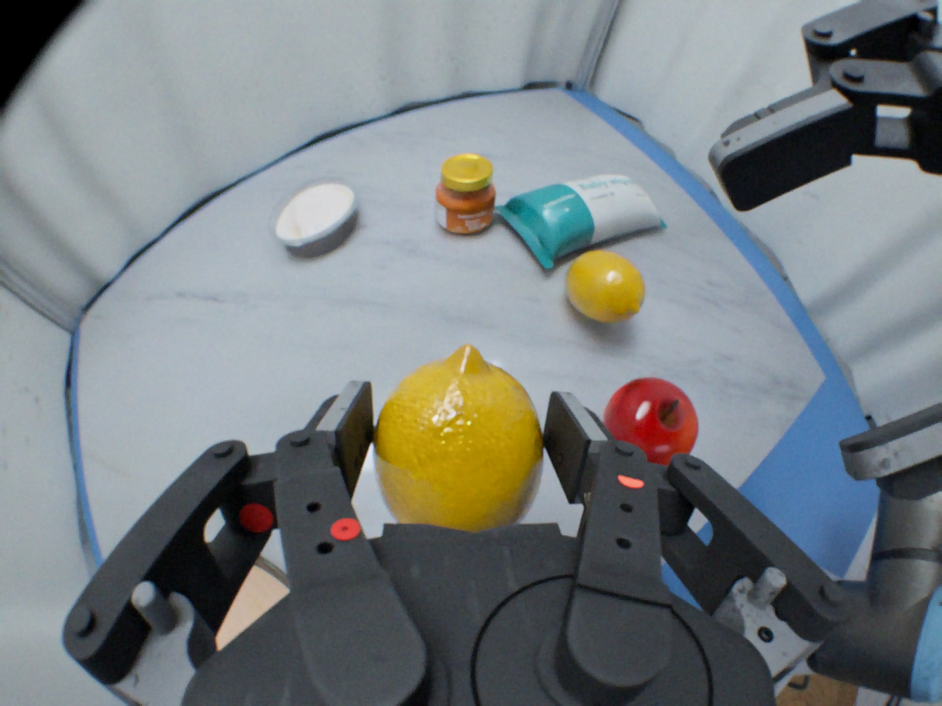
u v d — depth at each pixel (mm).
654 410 230
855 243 298
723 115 330
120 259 206
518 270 319
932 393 292
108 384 192
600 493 61
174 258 240
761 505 317
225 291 251
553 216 294
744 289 386
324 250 279
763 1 151
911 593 138
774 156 50
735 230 420
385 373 270
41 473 101
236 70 145
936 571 130
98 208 127
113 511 172
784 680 281
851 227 293
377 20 198
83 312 180
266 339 253
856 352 384
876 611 158
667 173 421
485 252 317
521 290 314
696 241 388
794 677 1085
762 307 386
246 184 281
